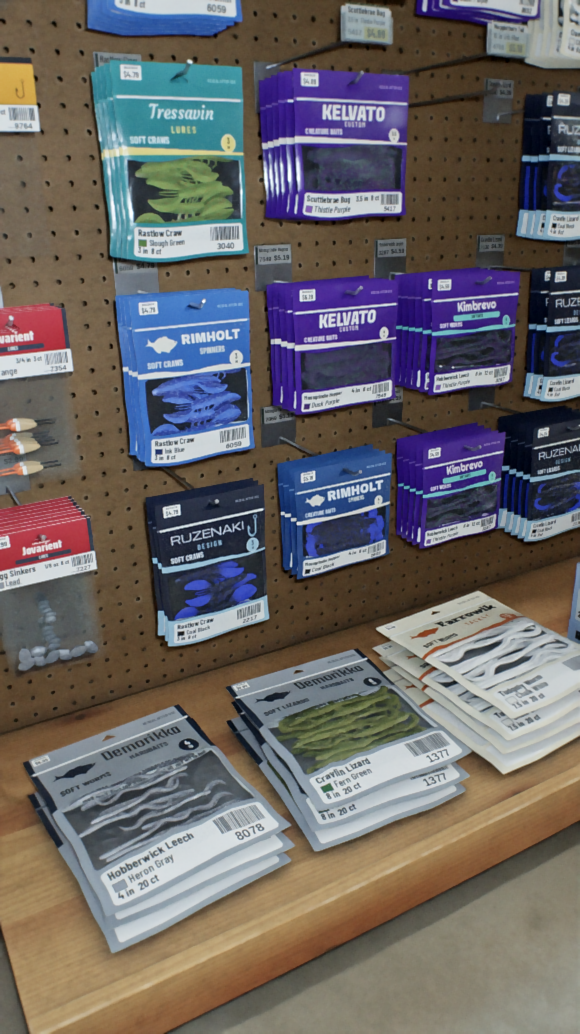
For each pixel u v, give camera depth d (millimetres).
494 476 1046
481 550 1331
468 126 1058
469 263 1131
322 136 763
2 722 999
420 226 1071
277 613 1161
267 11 881
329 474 924
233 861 747
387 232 1049
